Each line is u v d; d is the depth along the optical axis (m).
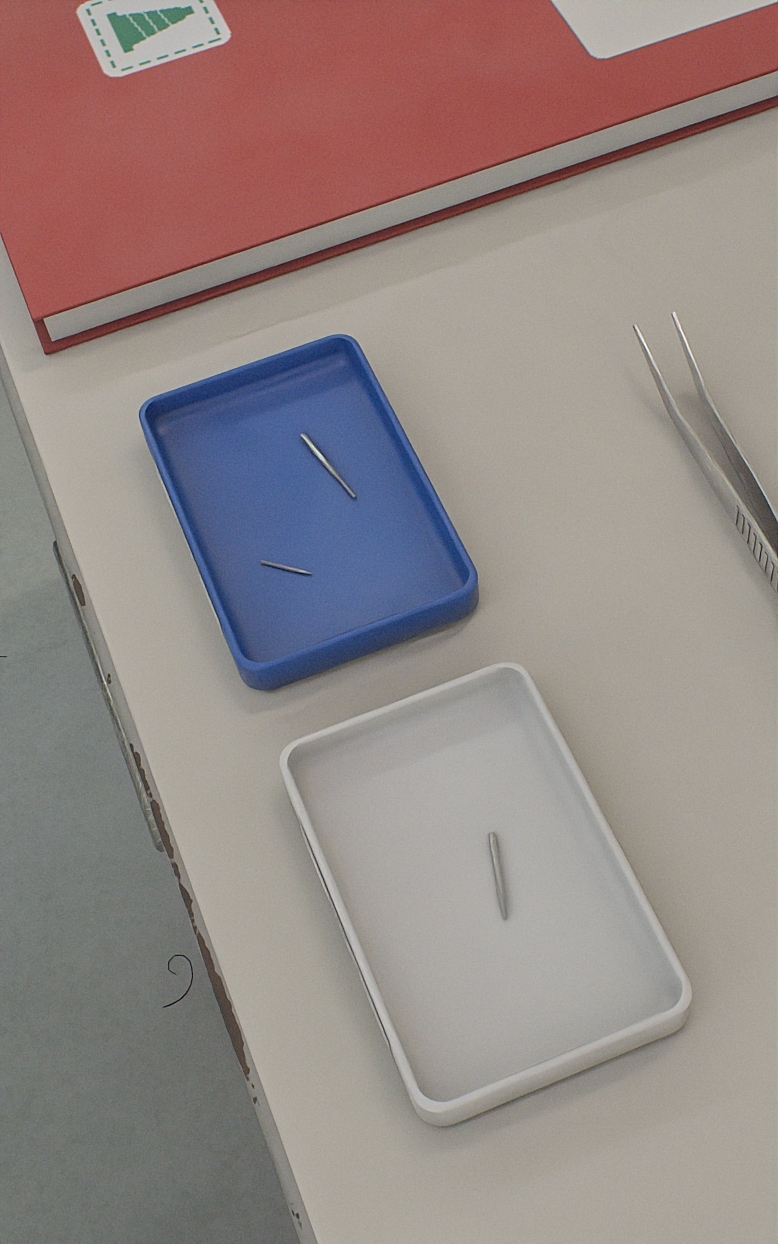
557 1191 0.339
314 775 0.390
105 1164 1.120
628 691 0.400
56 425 0.459
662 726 0.394
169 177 0.487
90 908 1.222
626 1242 0.332
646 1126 0.344
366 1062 0.356
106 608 0.425
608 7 0.512
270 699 0.407
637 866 0.375
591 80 0.495
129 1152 1.123
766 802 0.381
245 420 0.449
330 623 0.412
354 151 0.487
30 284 0.469
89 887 1.231
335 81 0.504
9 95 0.513
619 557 0.420
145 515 0.440
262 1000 0.366
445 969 0.362
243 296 0.480
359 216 0.480
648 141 0.498
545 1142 0.344
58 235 0.478
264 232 0.472
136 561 0.432
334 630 0.411
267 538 0.428
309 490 0.435
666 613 0.410
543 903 0.368
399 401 0.454
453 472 0.439
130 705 0.409
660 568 0.418
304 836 0.378
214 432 0.448
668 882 0.372
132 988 1.186
